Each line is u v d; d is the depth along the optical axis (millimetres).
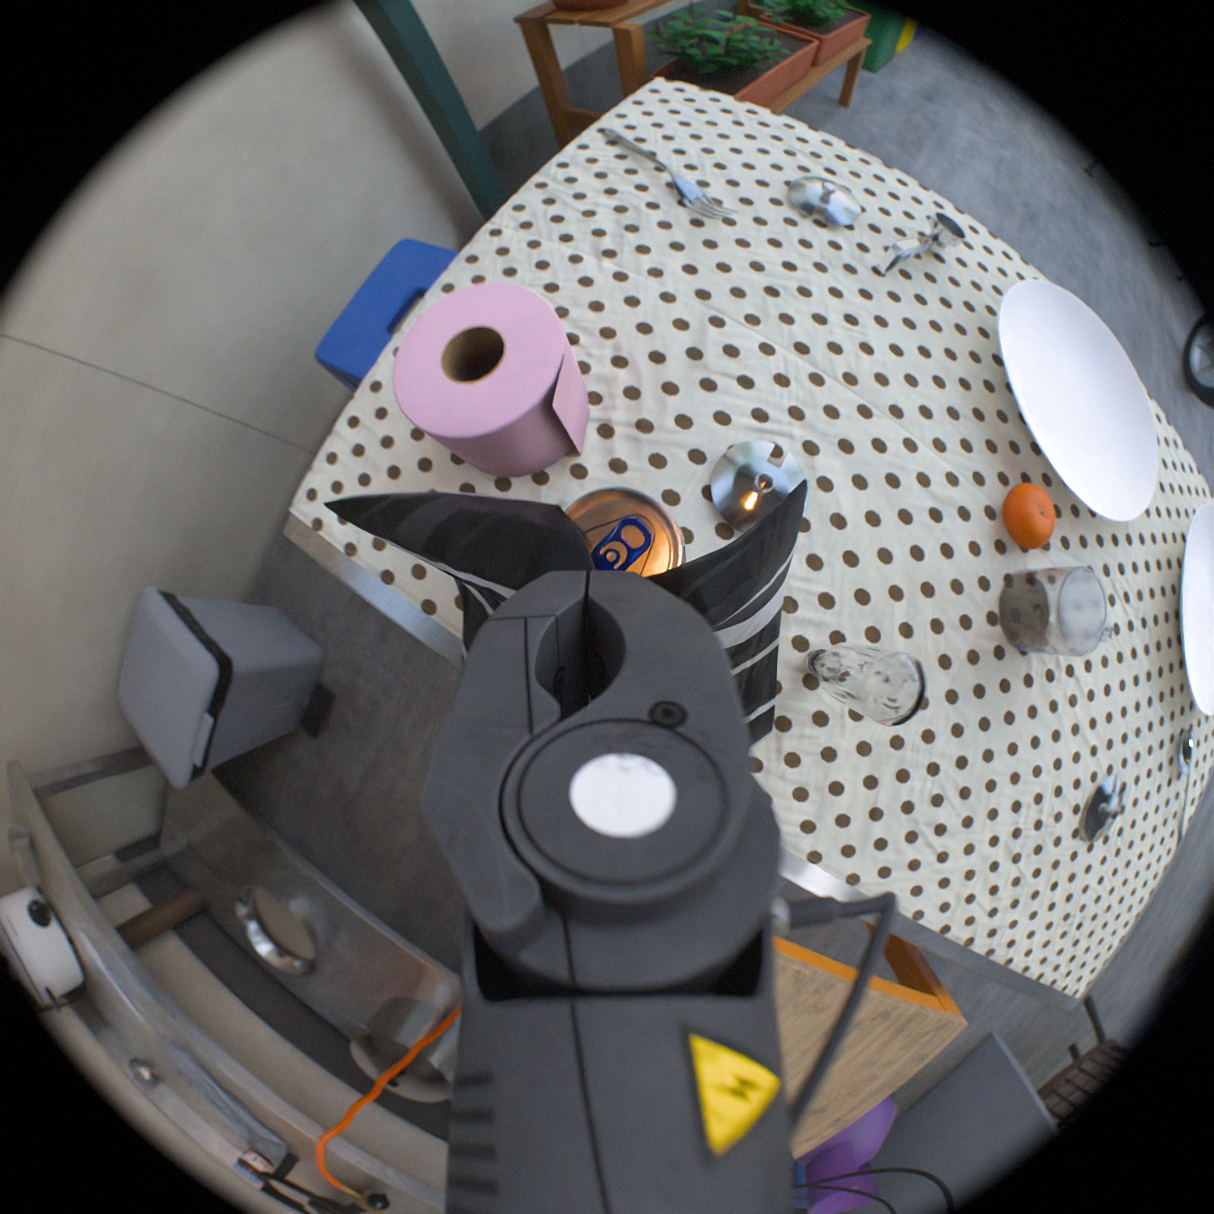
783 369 352
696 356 360
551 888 79
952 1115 822
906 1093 1040
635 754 99
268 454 1038
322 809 1234
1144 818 305
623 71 547
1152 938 865
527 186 370
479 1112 55
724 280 354
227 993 923
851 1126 660
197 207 442
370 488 395
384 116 595
